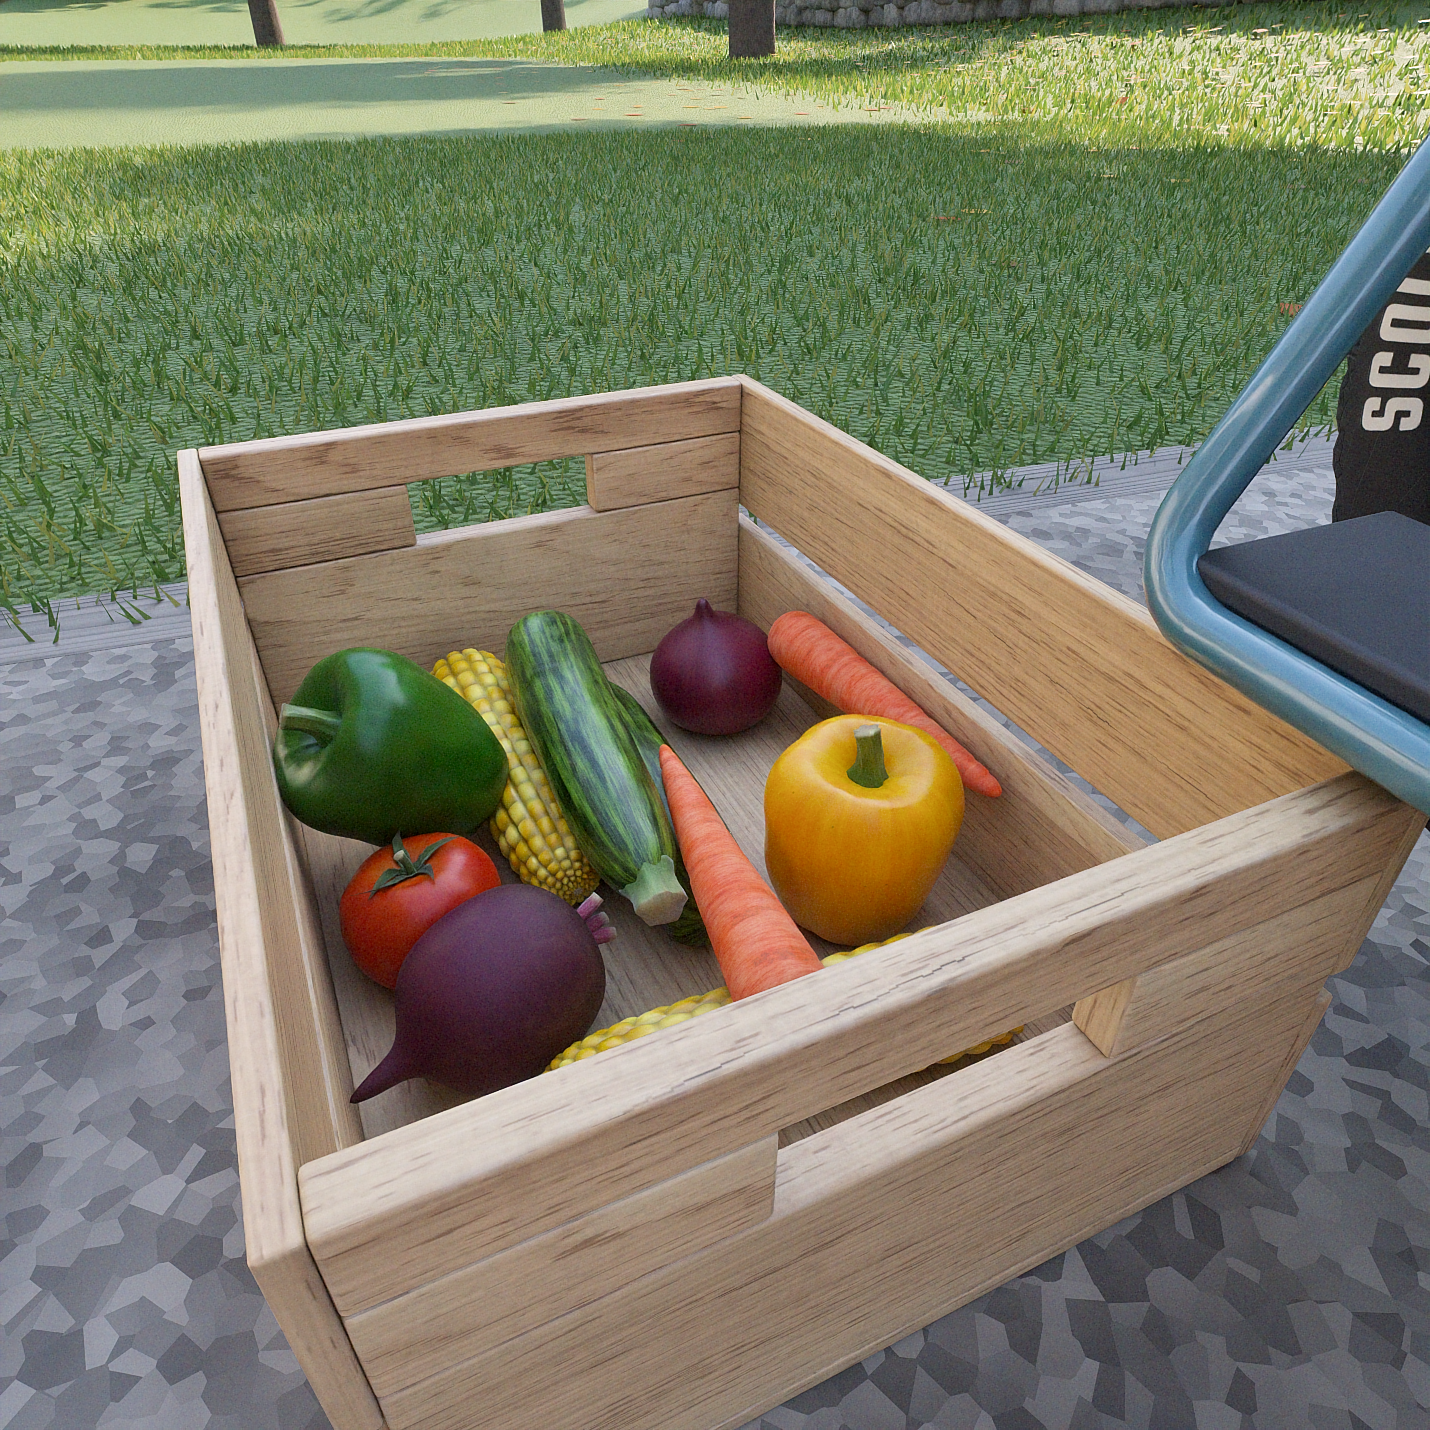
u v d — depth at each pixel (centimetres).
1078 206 222.6
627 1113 18.6
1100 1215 33.0
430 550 53.6
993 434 100.8
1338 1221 34.4
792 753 40.2
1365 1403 29.9
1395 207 26.4
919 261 162.9
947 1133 25.1
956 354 121.3
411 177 262.6
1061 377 111.6
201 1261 33.4
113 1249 33.7
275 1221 16.9
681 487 58.1
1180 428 102.2
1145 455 95.0
